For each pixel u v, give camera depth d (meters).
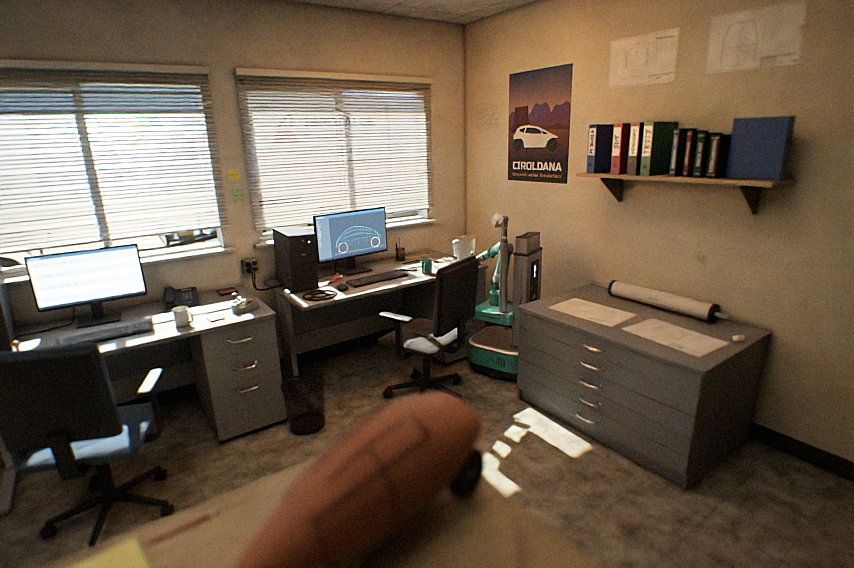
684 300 2.696
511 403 3.119
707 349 2.281
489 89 3.831
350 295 3.029
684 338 2.414
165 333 2.493
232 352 2.678
